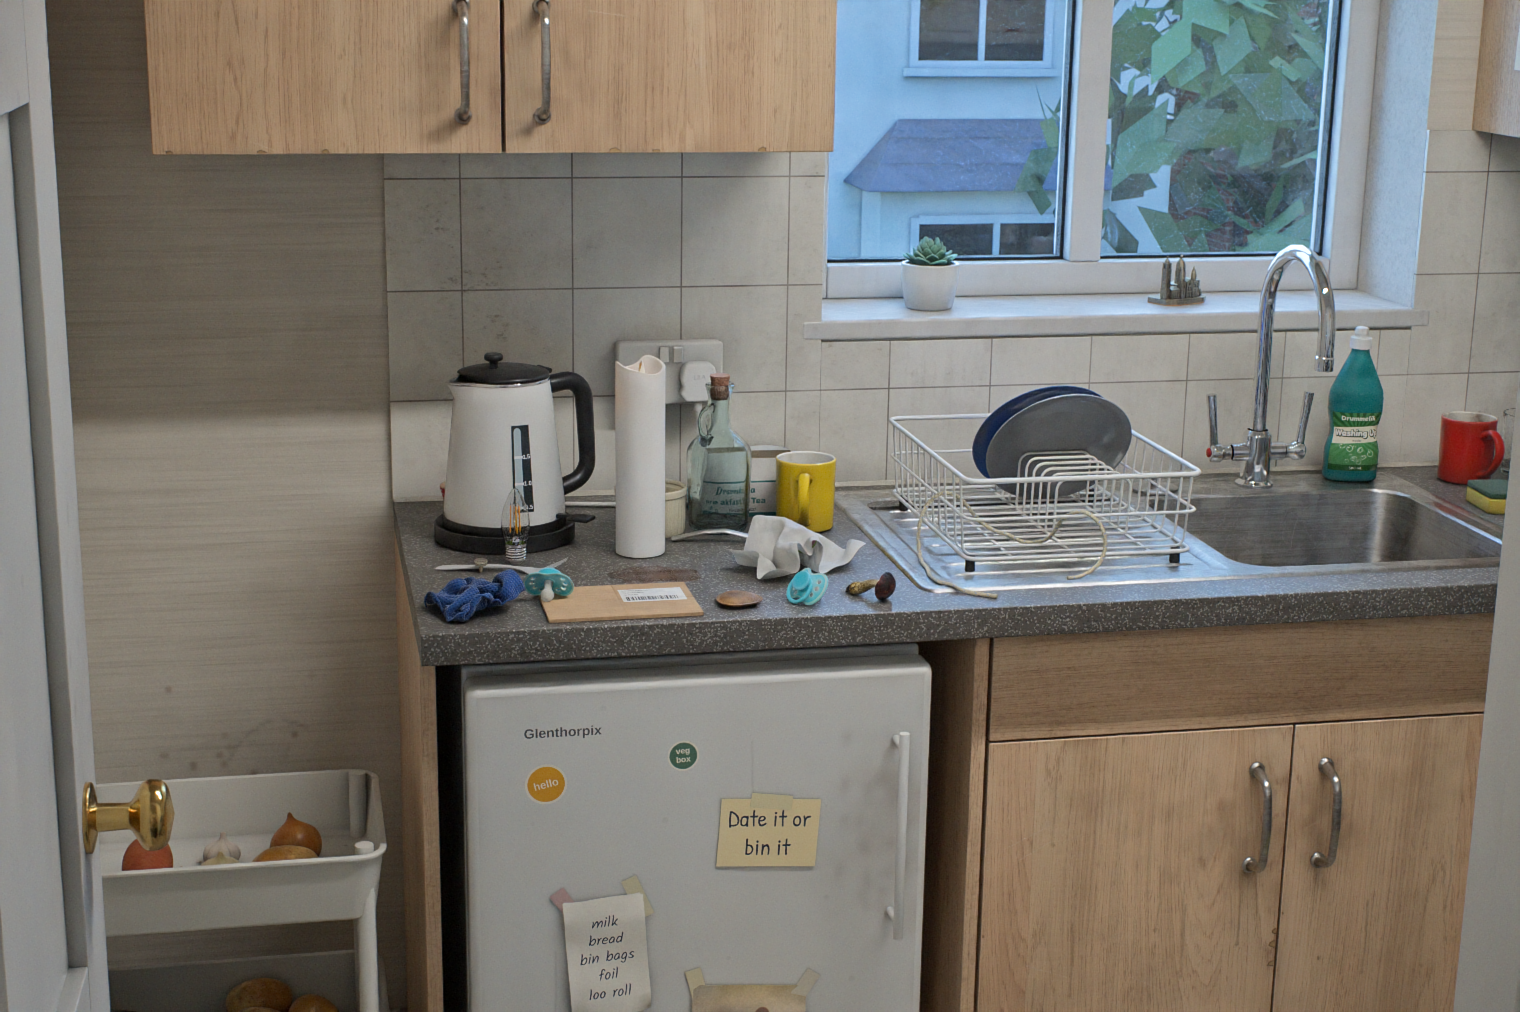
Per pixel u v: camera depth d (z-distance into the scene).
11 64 1.413
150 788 1.653
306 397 2.997
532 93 2.650
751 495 2.984
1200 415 3.261
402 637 2.933
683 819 2.600
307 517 3.039
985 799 2.715
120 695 3.048
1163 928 2.807
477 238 2.981
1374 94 3.379
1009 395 3.192
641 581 2.687
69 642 1.596
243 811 2.799
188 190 2.898
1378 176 3.377
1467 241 3.278
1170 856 2.782
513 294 3.010
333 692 3.109
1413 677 2.789
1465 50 3.211
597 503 3.032
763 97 2.708
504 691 2.517
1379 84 3.363
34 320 1.521
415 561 2.758
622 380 2.735
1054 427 2.940
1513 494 1.018
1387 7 3.329
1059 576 2.727
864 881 2.668
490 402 2.770
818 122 2.729
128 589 3.014
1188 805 2.769
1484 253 3.288
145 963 3.153
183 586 3.028
